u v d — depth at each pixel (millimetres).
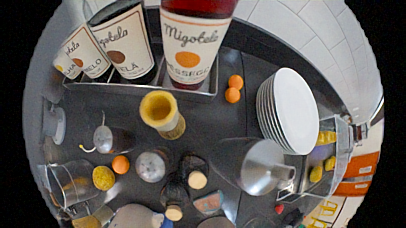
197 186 85
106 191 129
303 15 107
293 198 163
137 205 128
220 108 216
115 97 179
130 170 156
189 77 151
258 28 187
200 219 155
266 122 188
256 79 255
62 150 109
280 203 182
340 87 261
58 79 103
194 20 65
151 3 145
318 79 274
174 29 76
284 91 187
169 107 119
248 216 170
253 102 236
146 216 112
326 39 122
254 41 224
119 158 135
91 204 102
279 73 183
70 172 68
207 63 132
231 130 210
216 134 202
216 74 181
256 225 165
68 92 145
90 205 99
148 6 146
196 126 199
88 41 74
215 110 213
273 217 176
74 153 124
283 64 276
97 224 54
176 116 100
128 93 178
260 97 209
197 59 115
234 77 204
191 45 92
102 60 125
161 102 108
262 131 200
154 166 98
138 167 95
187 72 138
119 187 141
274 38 196
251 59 271
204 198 161
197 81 169
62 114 121
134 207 119
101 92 173
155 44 178
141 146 171
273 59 269
